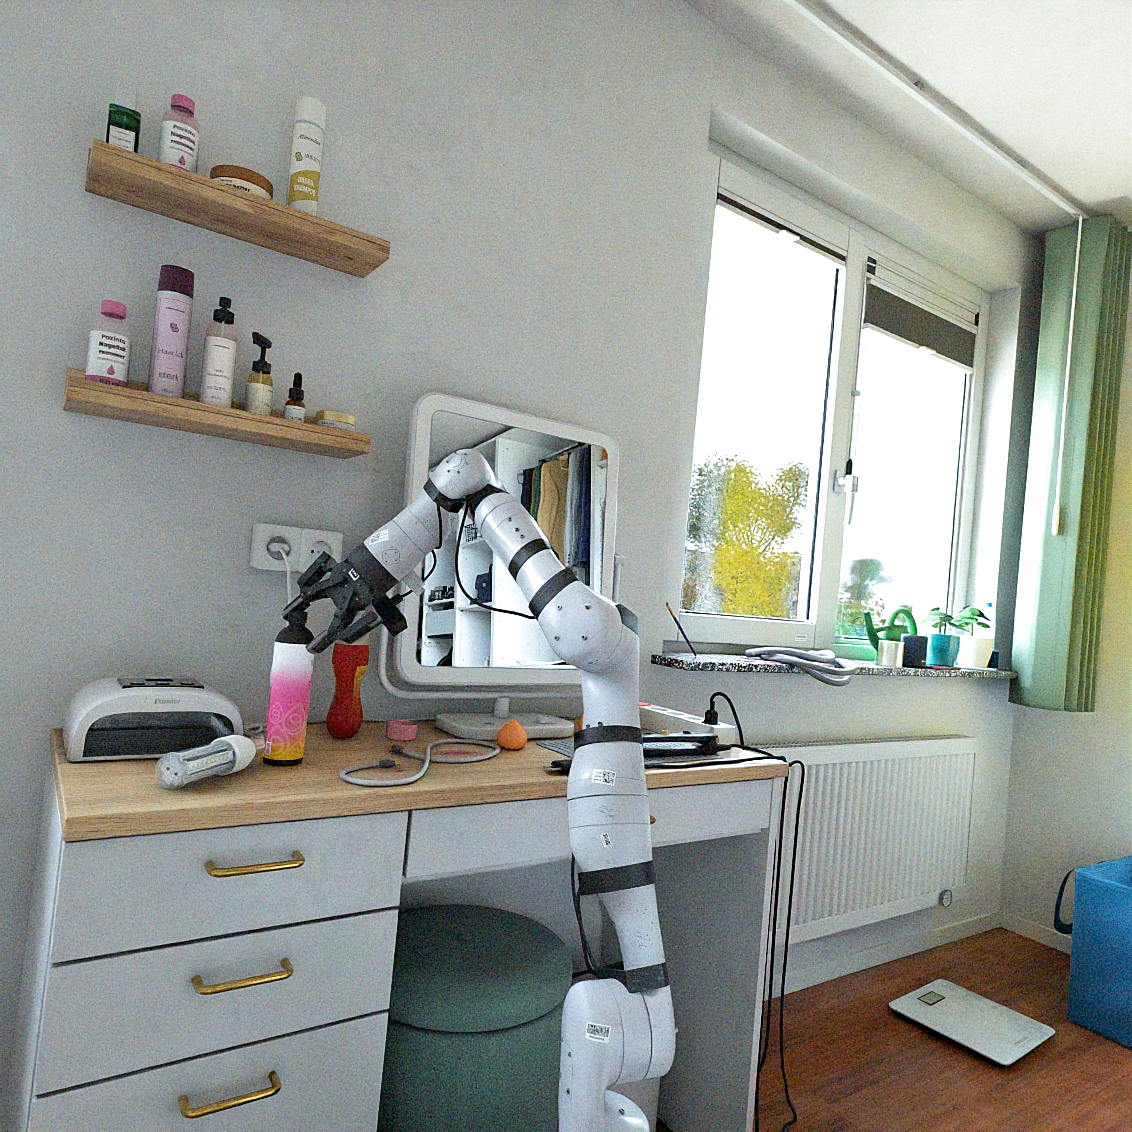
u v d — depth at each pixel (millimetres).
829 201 2312
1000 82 2032
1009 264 2712
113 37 1212
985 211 2615
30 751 1178
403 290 1483
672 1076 1564
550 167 1659
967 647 2586
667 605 1973
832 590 2358
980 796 2712
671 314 1860
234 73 1308
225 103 1302
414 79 1484
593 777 867
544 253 1656
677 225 1862
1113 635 2593
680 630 1944
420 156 1495
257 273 1336
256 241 1317
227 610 1325
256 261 1335
